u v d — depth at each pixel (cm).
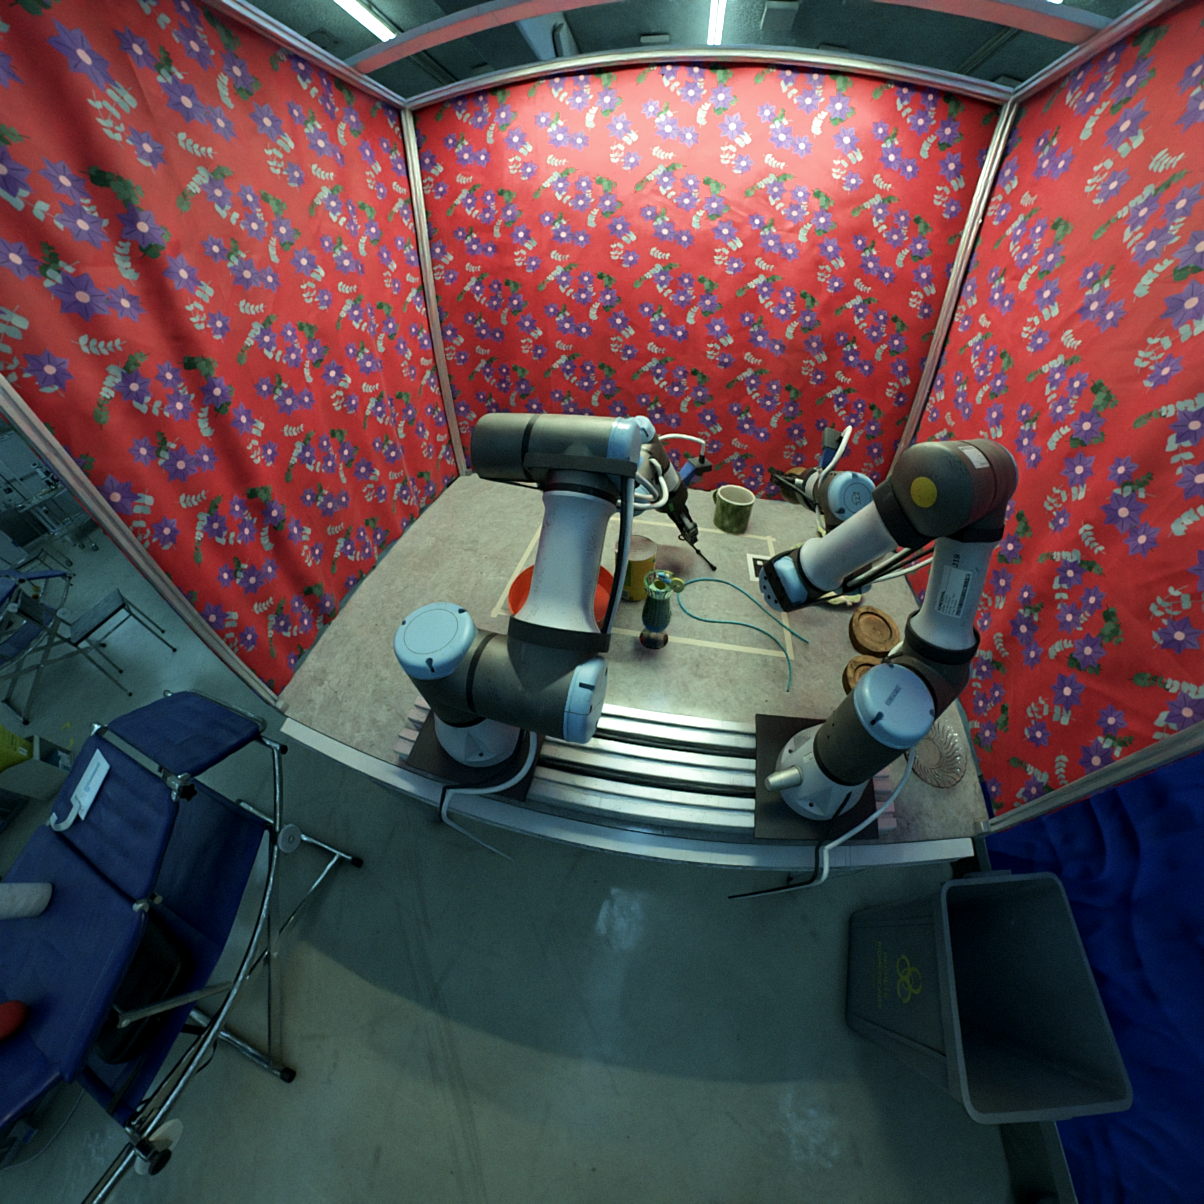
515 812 46.4
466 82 37.3
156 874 36.9
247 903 76.3
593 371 88.4
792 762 42.0
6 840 60.7
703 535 89.7
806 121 37.6
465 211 60.2
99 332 18.8
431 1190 34.2
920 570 74.2
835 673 61.5
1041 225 27.8
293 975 64.7
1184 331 15.5
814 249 55.3
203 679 141.0
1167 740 16.8
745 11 127.4
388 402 76.7
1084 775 26.0
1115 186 17.4
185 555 35.6
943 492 21.1
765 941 83.0
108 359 20.6
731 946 83.2
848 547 32.7
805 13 119.9
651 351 81.1
